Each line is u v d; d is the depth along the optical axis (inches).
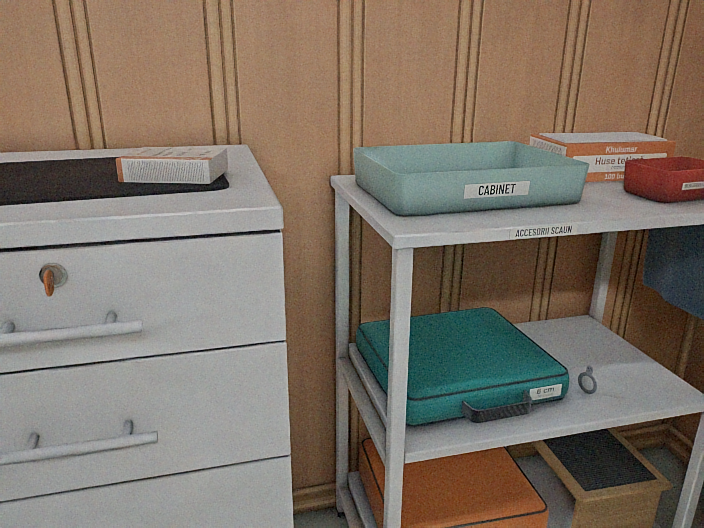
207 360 25.73
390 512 34.85
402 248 28.62
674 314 55.24
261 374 26.66
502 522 40.86
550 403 38.51
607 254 48.43
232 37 37.19
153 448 26.57
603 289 49.62
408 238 28.45
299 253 43.42
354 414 49.79
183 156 27.46
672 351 56.88
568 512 46.42
